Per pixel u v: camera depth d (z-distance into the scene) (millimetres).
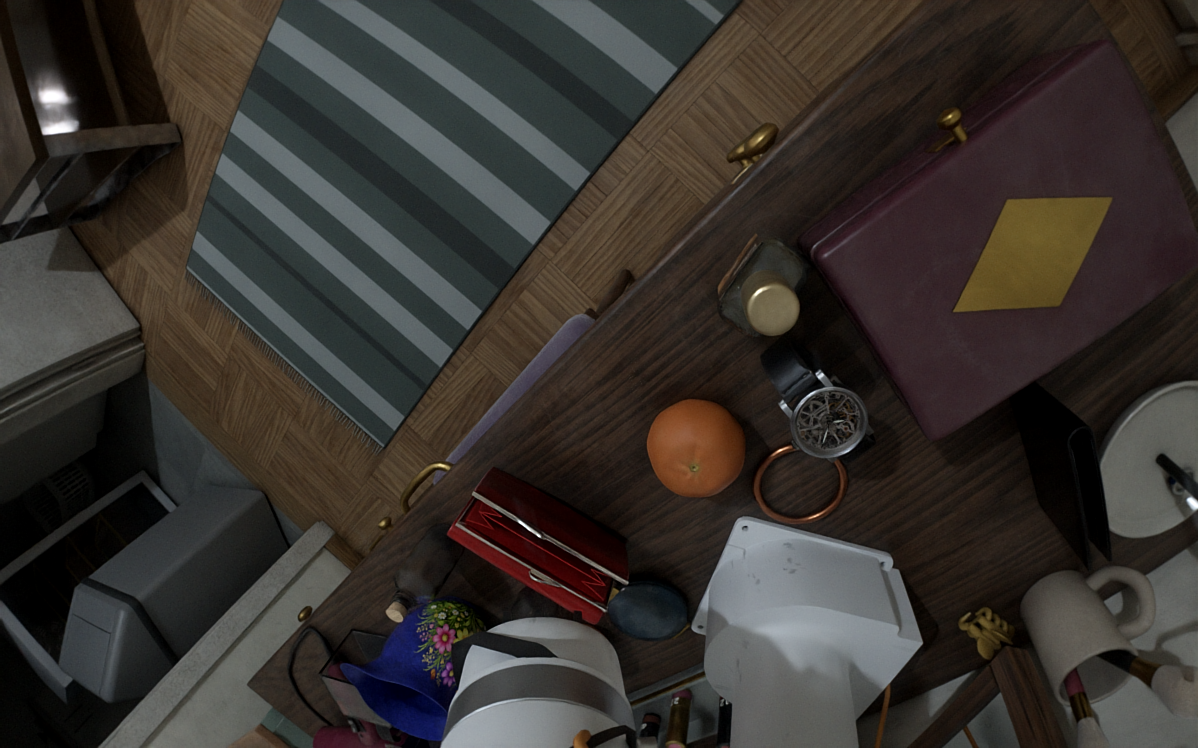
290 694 805
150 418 1828
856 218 208
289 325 1367
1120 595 291
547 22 827
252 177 1177
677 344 328
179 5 990
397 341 1280
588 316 667
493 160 994
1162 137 157
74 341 1372
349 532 1714
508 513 344
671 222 954
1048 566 299
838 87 226
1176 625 233
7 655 2850
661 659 472
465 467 433
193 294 1440
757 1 704
